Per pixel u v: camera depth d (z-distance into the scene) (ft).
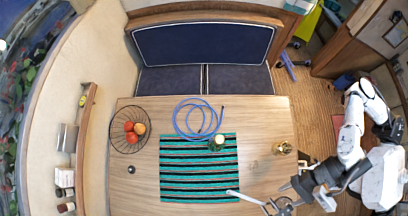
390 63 2.398
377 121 0.828
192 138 2.325
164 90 3.559
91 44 1.778
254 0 2.485
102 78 2.259
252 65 3.784
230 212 1.899
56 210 0.810
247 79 3.649
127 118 2.472
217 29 2.753
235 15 2.739
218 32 2.829
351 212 3.070
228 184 2.058
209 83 3.599
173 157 2.219
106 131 2.419
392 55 2.087
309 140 4.508
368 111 0.901
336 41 3.582
